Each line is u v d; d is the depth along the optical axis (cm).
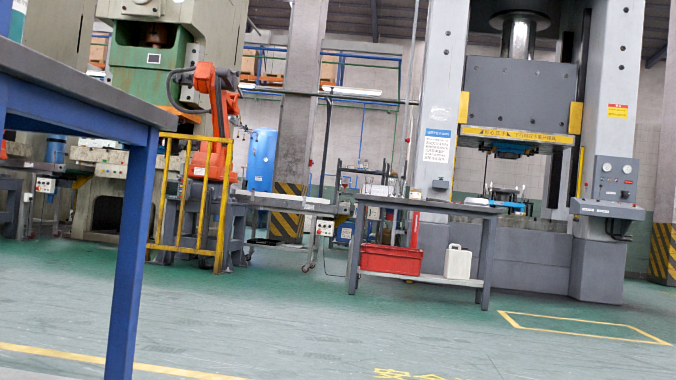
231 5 817.2
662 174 990.0
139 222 140.9
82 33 894.0
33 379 136.2
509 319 435.0
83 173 663.5
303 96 1000.4
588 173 622.0
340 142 1487.5
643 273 1035.7
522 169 1062.2
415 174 625.4
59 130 144.8
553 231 651.4
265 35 1040.4
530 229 653.8
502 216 657.1
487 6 818.8
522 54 698.0
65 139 834.7
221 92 546.0
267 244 603.7
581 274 604.0
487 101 681.3
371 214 1007.6
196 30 704.0
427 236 618.4
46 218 851.5
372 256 480.3
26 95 94.1
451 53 625.5
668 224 948.8
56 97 102.4
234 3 829.7
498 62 681.9
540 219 653.2
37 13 779.7
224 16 792.3
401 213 1123.8
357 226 477.1
